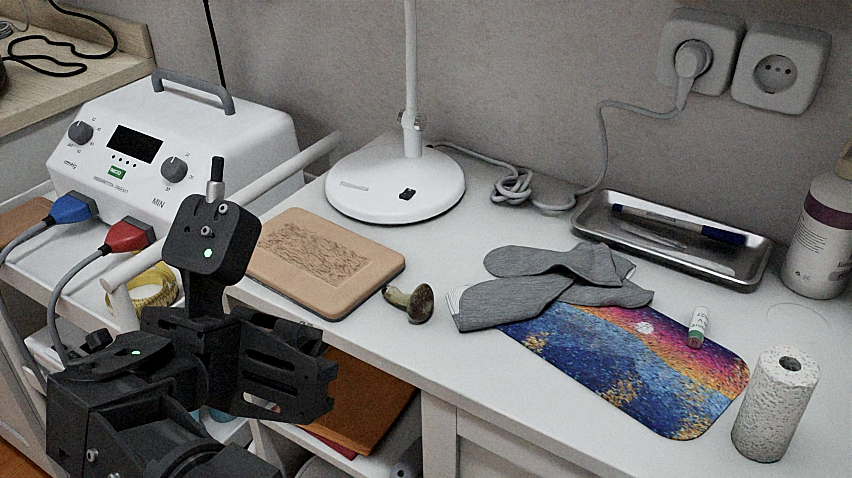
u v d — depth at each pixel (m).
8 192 1.152
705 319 0.672
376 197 0.844
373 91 1.041
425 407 0.673
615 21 0.784
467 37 0.903
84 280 0.953
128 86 1.123
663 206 0.828
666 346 0.662
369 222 0.834
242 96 1.216
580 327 0.685
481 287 0.714
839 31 0.667
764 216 0.803
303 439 0.911
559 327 0.685
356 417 0.921
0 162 1.125
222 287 0.426
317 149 1.019
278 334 0.483
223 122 1.012
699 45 0.707
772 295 0.723
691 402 0.606
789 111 0.695
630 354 0.654
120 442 0.310
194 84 1.037
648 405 0.604
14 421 1.424
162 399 0.353
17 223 1.044
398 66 0.990
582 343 0.667
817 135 0.726
